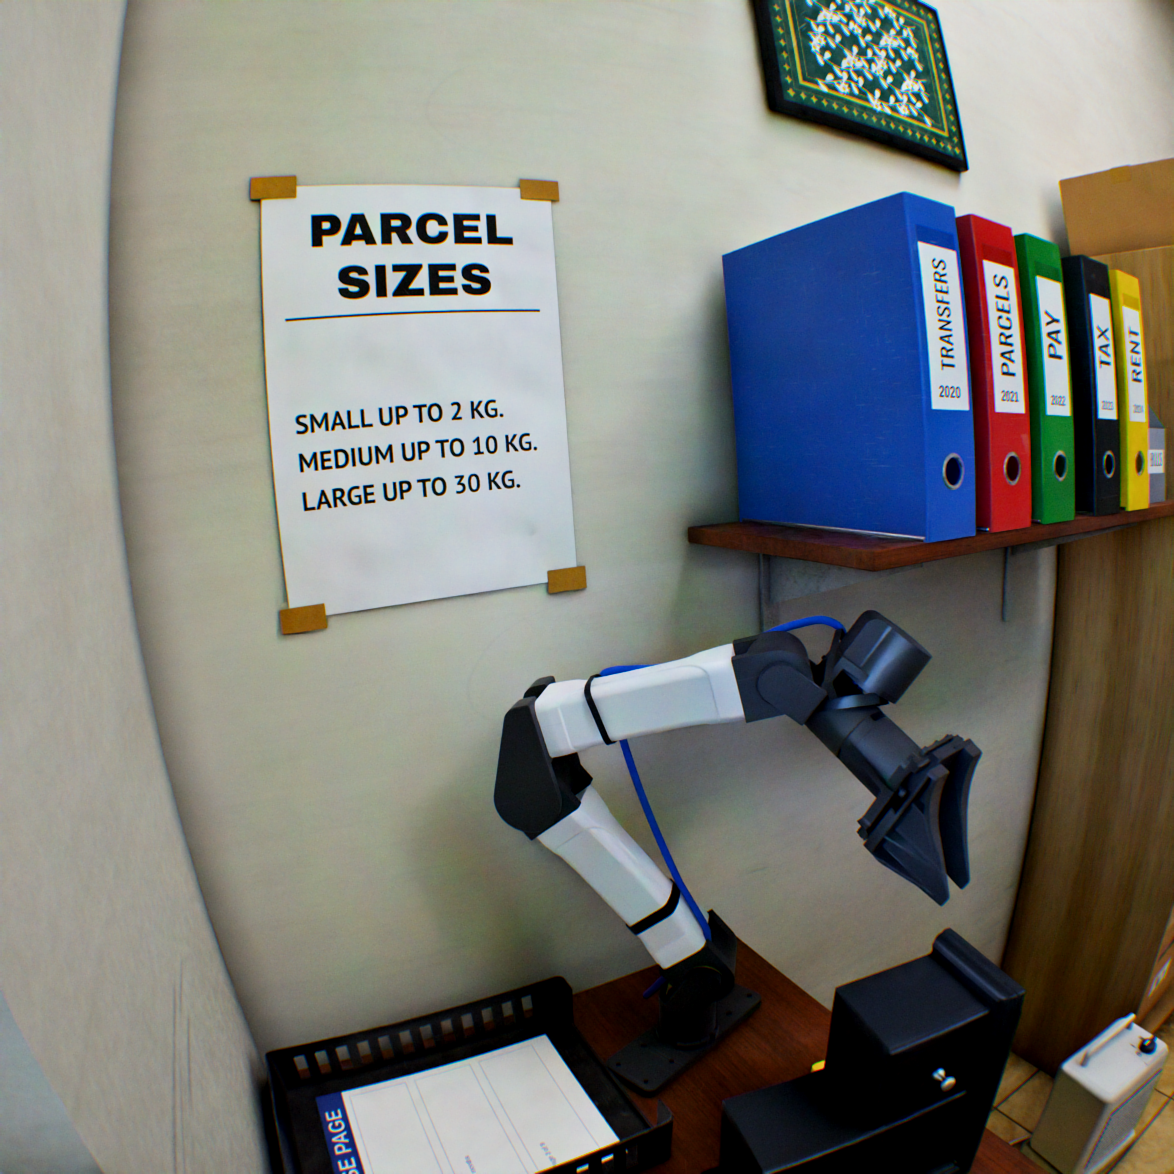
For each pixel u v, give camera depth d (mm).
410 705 748
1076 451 776
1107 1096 893
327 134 620
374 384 684
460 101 669
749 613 916
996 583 1144
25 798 257
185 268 588
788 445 777
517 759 667
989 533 670
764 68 811
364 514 699
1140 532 1054
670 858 719
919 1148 518
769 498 821
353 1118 625
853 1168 472
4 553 278
